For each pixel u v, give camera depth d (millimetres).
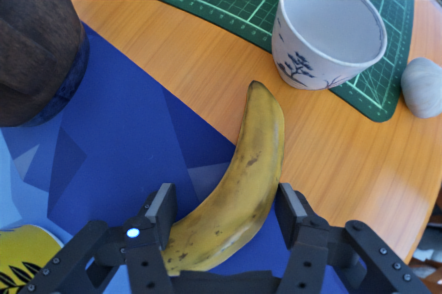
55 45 106
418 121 150
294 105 154
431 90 115
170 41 163
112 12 169
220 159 146
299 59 101
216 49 161
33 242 107
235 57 160
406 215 140
